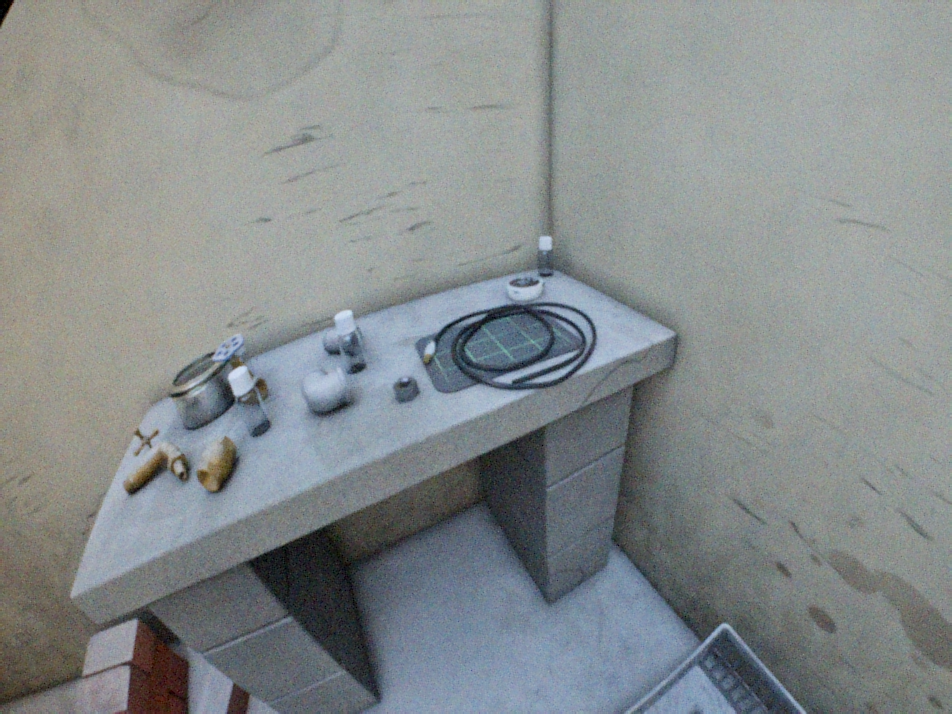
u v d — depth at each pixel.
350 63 0.431
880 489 0.349
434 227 0.677
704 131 0.427
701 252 0.508
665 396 0.672
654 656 0.752
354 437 0.380
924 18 0.137
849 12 0.200
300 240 0.525
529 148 0.712
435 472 0.417
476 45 0.537
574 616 0.838
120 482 0.272
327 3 0.349
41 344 0.201
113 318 0.318
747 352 0.491
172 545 0.231
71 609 0.303
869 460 0.358
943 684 0.260
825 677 0.461
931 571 0.289
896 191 0.247
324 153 0.483
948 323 0.237
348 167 0.522
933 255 0.233
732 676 0.693
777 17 0.269
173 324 0.413
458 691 0.681
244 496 0.297
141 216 0.303
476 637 0.786
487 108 0.617
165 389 0.436
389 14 0.420
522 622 0.823
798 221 0.363
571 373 0.480
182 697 0.461
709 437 0.603
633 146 0.544
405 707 0.636
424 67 0.509
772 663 0.574
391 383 0.467
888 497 0.340
